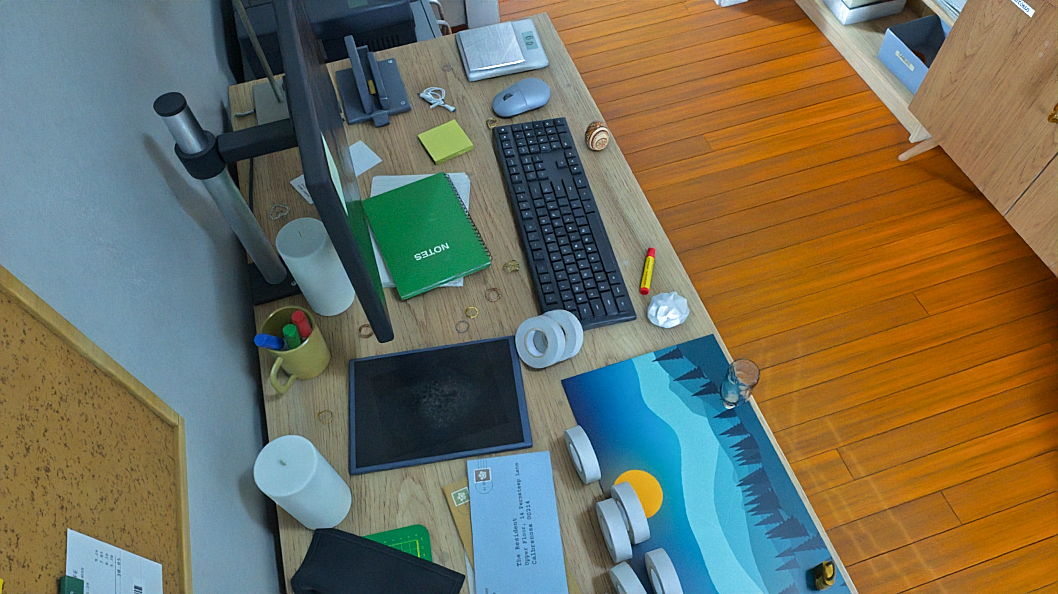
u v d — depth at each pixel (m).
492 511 0.886
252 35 1.179
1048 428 1.691
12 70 0.600
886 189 2.110
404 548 0.871
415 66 1.366
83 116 0.715
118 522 0.535
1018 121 1.667
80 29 0.772
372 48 1.520
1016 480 1.627
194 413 0.781
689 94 2.368
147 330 0.721
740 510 0.878
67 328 0.532
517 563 0.852
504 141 1.216
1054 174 1.614
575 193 1.149
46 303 0.513
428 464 0.931
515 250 1.116
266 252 1.026
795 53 2.457
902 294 1.910
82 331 0.591
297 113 0.679
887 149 2.197
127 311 0.687
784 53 2.459
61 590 0.441
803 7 2.576
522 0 2.687
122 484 0.556
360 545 0.874
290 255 0.938
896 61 2.216
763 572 0.838
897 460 1.664
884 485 1.634
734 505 0.882
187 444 0.738
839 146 2.212
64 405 0.508
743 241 2.028
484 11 2.316
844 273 1.955
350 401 0.976
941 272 1.943
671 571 0.775
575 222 1.122
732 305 1.914
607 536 0.853
